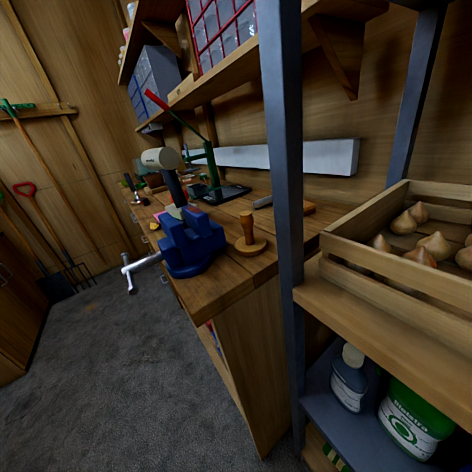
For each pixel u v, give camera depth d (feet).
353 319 0.808
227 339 1.299
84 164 5.816
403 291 0.777
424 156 1.446
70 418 3.188
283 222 0.861
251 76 2.161
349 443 1.352
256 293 1.327
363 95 1.607
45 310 5.414
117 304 5.402
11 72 4.574
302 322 1.202
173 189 1.849
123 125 6.063
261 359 1.643
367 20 1.298
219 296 1.138
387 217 1.283
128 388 3.444
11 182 5.096
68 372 3.891
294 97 0.644
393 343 0.703
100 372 3.783
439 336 0.677
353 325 0.786
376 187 1.795
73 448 2.848
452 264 0.952
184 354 3.821
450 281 0.579
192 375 3.458
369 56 1.482
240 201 2.578
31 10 4.473
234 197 2.777
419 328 0.722
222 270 1.345
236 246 1.507
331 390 1.627
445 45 1.178
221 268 1.367
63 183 5.678
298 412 1.719
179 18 3.266
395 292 0.738
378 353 0.710
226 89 2.577
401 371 0.658
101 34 5.211
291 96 0.635
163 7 2.763
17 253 5.370
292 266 0.946
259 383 1.755
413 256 0.877
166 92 3.640
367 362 1.761
